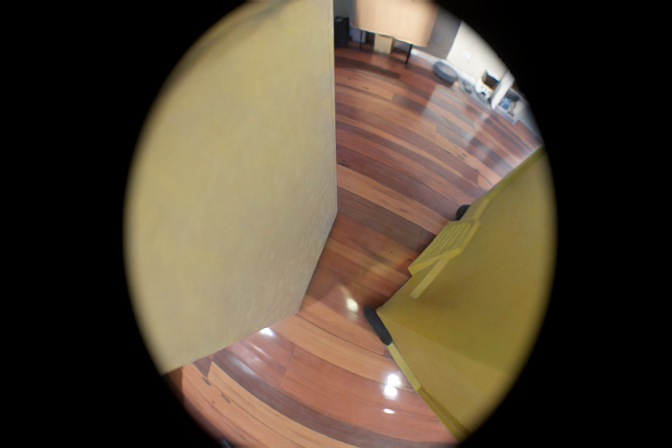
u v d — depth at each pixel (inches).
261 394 26.73
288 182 11.82
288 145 9.90
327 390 27.69
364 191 38.95
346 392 27.59
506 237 10.13
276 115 7.55
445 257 19.92
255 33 3.93
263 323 15.52
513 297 5.64
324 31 7.25
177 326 4.90
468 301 9.20
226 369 27.68
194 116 3.58
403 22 42.15
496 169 42.86
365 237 36.13
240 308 10.34
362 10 43.55
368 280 33.82
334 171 22.86
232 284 8.77
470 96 54.14
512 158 45.25
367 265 34.61
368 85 50.80
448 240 22.68
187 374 26.08
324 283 33.62
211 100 3.89
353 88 50.00
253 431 23.78
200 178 4.76
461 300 10.08
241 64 4.21
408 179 40.08
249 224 8.93
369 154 41.83
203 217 5.47
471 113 50.32
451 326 7.62
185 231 4.72
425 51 58.00
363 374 28.69
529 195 10.25
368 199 38.43
